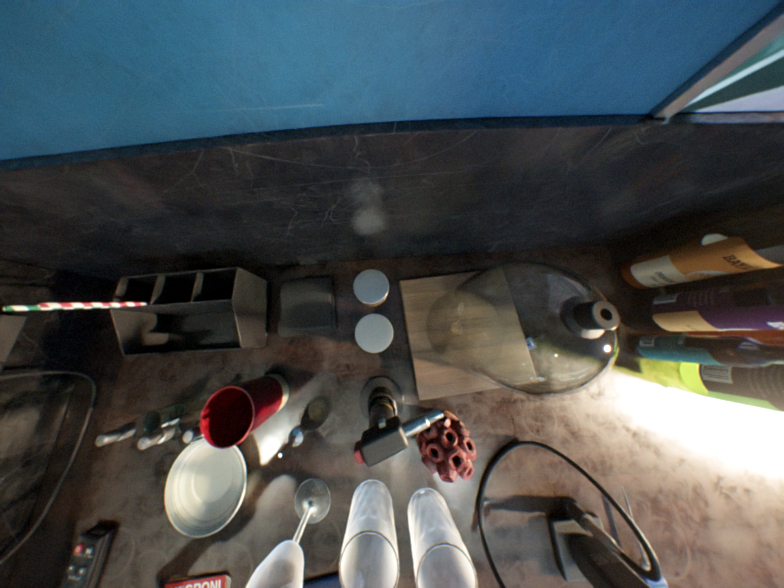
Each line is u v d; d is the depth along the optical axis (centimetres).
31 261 30.3
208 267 39.0
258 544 28.3
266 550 28.0
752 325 25.5
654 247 42.6
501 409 33.4
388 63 12.2
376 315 34.0
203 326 38.3
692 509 28.4
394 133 15.6
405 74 12.8
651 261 35.1
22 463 29.1
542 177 21.2
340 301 39.8
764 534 27.3
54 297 33.7
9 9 8.7
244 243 30.9
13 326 27.6
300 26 10.4
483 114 15.7
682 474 29.8
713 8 10.3
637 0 10.0
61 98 12.2
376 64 12.2
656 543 27.4
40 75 11.1
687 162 19.8
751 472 29.6
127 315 31.4
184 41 10.5
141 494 30.2
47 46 10.0
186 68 11.6
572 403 33.4
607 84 13.8
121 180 17.4
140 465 31.5
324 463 31.4
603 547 25.1
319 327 36.7
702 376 31.2
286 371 35.9
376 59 12.0
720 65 12.3
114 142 15.3
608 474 30.1
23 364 30.0
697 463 30.2
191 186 18.9
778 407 25.0
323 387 35.0
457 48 11.7
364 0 9.6
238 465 30.7
